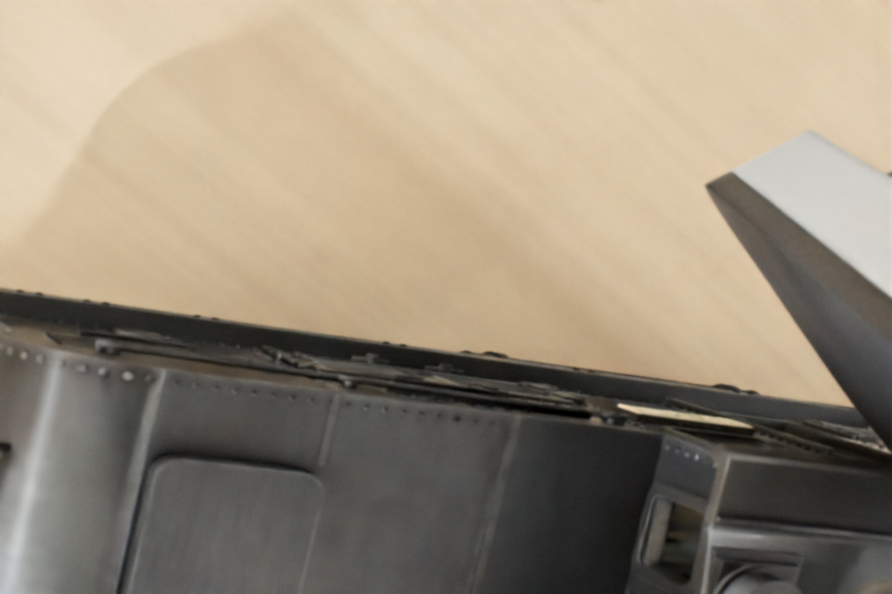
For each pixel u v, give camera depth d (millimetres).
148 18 123
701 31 138
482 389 106
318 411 96
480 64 132
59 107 121
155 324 110
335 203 129
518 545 101
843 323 84
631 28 136
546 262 136
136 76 123
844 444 118
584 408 111
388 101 130
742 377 143
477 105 132
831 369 108
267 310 128
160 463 93
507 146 133
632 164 137
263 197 127
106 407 93
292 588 95
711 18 138
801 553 94
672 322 140
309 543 95
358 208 130
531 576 101
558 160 135
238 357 106
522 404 102
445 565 100
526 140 134
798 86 141
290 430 96
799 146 100
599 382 121
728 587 91
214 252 126
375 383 100
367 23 128
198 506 93
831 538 95
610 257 137
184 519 93
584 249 137
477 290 134
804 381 145
